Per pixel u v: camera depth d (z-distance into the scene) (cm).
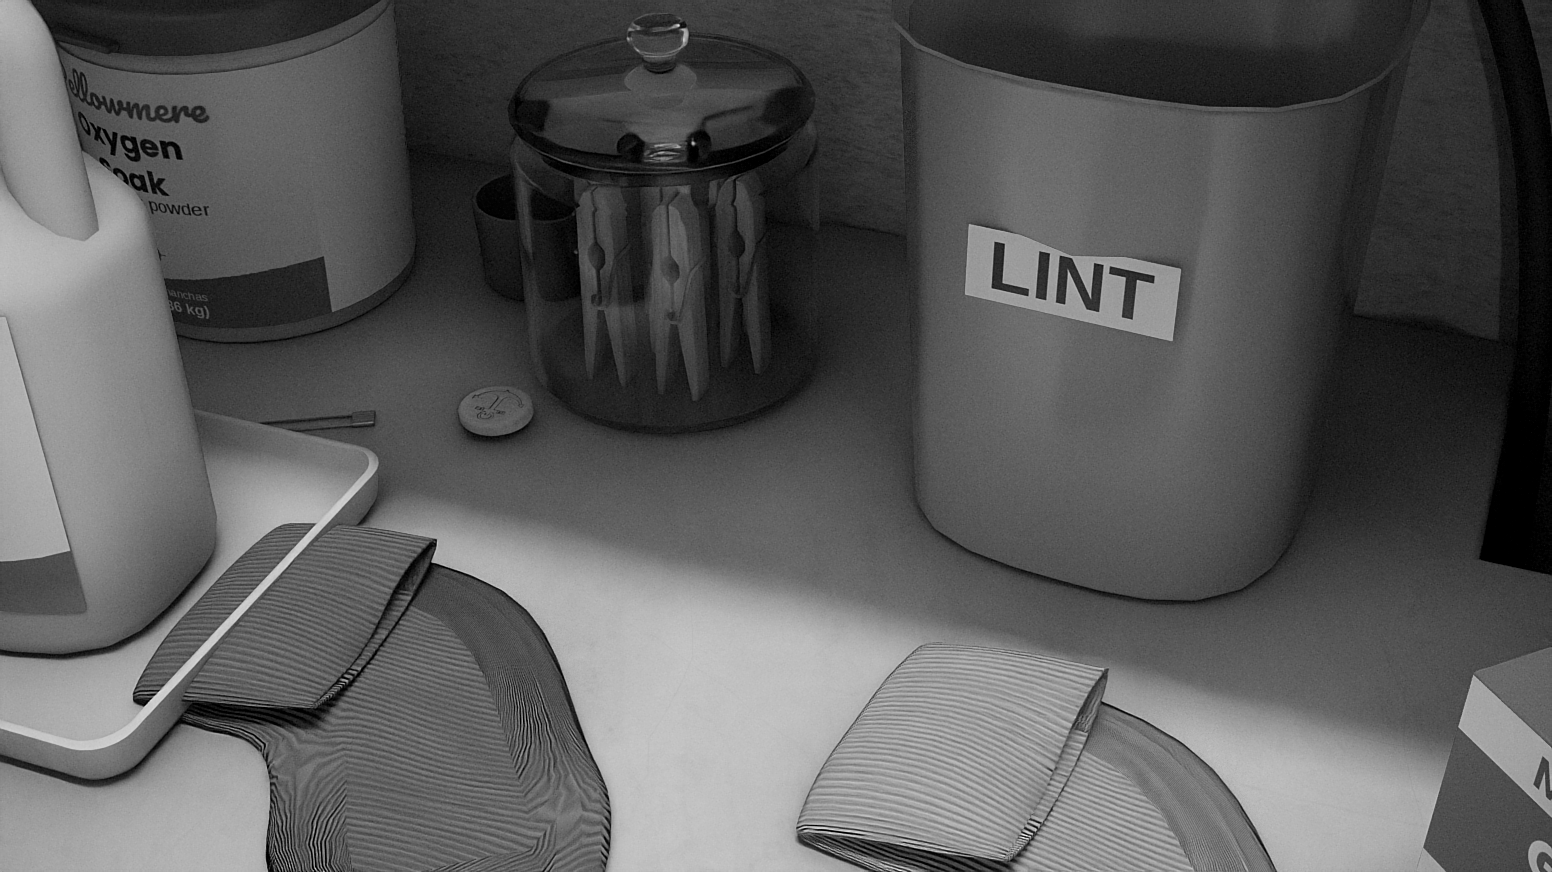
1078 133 52.1
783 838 53.0
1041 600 60.8
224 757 56.0
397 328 74.6
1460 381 70.2
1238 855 51.7
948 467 61.3
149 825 53.9
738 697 57.5
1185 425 56.3
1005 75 51.9
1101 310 54.7
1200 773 54.3
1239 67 63.3
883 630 59.8
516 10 81.4
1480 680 41.7
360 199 72.7
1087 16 64.1
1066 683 54.9
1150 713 56.6
